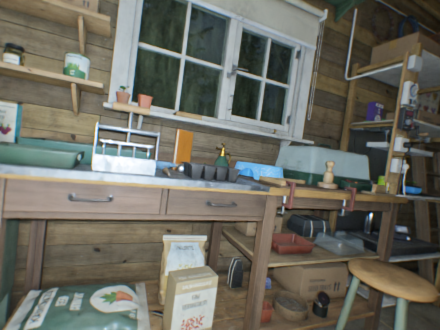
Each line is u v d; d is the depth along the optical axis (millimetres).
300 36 1599
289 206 977
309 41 1631
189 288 961
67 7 985
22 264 1162
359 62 1921
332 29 1784
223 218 928
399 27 2049
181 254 1194
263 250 1010
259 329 1092
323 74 1787
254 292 1011
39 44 1112
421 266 2094
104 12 1203
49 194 695
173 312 934
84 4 1025
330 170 1159
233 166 1539
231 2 1391
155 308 1142
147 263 1400
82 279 1272
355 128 1819
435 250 1798
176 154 1146
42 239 1121
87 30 1164
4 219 677
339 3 1729
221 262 1592
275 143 1674
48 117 1151
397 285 879
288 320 1182
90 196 737
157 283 1353
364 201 1246
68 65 1048
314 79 1759
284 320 1178
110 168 791
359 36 1896
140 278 1391
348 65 1844
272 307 1158
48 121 1152
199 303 991
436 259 2049
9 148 641
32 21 1095
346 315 1066
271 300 1333
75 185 718
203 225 1516
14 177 636
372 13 1927
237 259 1430
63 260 1229
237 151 1564
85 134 1218
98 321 912
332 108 1851
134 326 933
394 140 1435
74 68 1051
